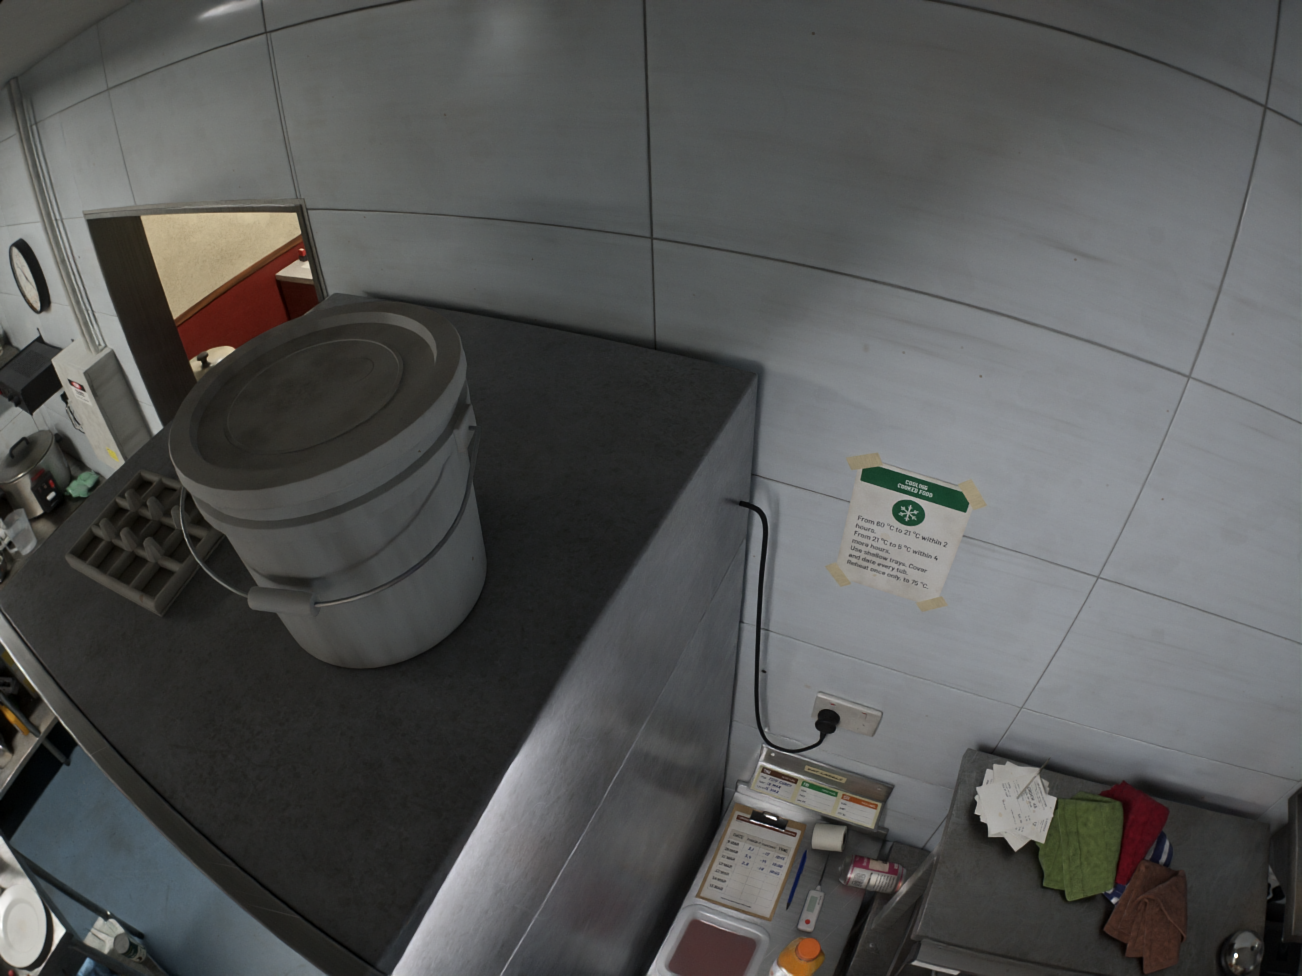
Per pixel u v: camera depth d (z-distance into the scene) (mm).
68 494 2295
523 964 627
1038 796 943
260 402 464
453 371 461
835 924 1301
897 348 749
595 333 913
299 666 538
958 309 688
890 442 830
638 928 1134
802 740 1317
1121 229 550
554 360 838
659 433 736
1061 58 475
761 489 965
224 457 421
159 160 1034
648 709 775
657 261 806
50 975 1073
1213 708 836
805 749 1269
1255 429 588
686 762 1055
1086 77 475
